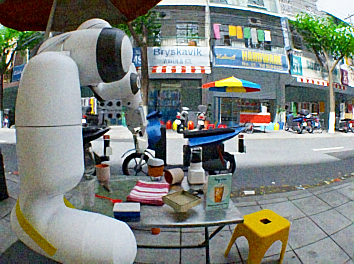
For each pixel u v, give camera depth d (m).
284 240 0.803
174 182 0.980
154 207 0.736
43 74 0.196
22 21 1.400
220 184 0.693
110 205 0.726
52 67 0.203
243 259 0.952
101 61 0.275
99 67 0.280
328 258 0.654
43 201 0.218
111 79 0.310
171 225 0.611
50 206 0.242
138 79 0.720
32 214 0.204
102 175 0.990
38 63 0.195
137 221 0.620
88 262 0.197
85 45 0.266
